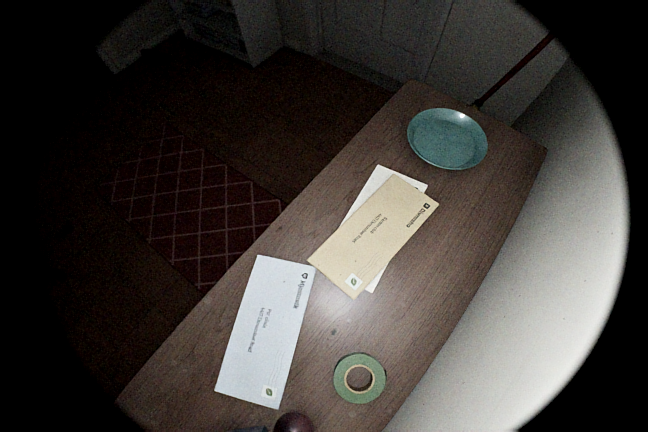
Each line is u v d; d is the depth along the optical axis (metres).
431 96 0.570
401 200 0.469
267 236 0.457
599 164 0.313
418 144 0.515
